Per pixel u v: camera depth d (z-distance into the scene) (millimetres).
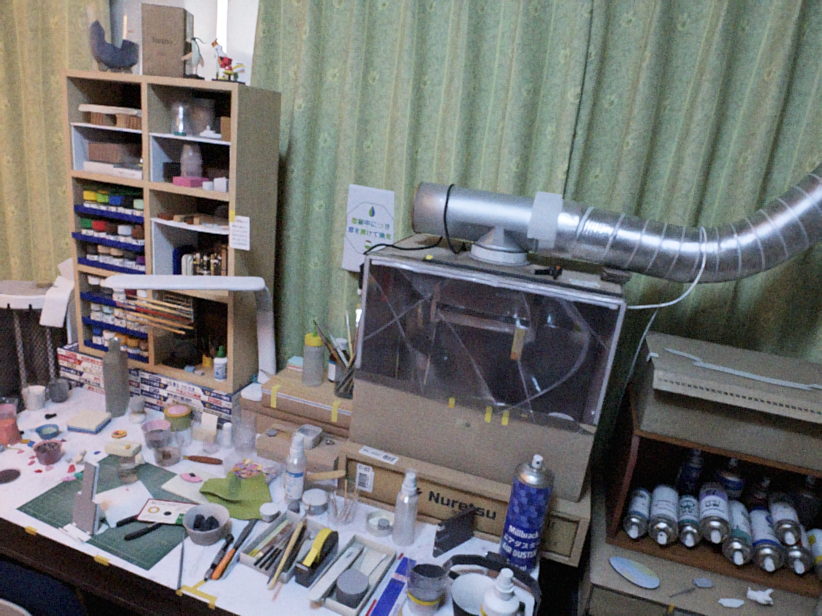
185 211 1283
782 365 1029
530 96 1172
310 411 1187
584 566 1046
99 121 1166
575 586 1052
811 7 1007
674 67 1108
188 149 1243
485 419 977
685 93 1117
